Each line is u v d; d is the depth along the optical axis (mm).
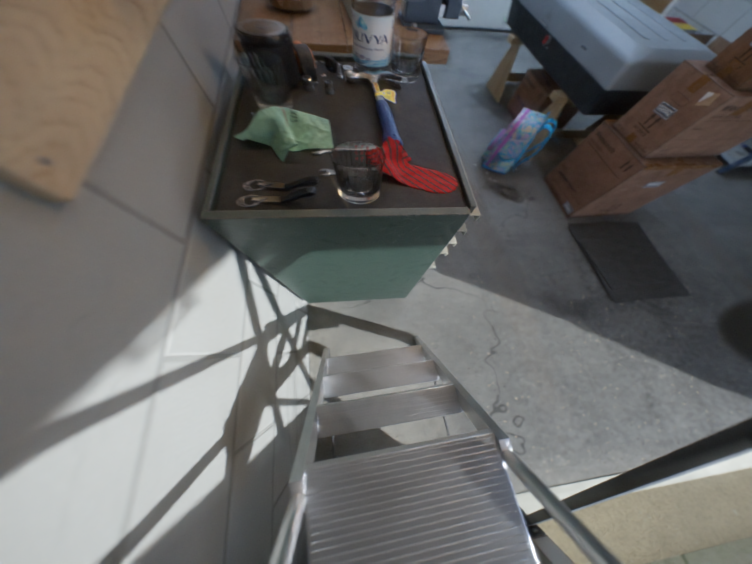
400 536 358
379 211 435
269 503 580
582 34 1370
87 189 263
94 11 271
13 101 193
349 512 364
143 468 285
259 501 535
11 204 201
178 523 322
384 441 1035
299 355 999
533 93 1888
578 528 278
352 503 369
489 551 358
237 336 530
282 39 497
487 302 1356
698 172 1315
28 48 207
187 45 481
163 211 366
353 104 584
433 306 1319
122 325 280
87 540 223
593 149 1442
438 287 1371
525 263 1490
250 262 645
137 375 291
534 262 1499
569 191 1636
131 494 269
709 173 2036
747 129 1122
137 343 296
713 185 1971
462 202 476
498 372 1197
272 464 623
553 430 1106
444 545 357
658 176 1307
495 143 1654
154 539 287
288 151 497
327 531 353
